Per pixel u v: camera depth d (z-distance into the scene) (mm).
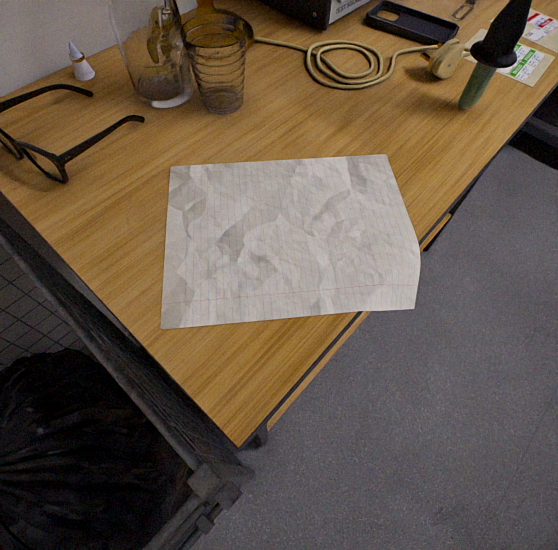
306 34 598
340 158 450
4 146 438
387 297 365
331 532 992
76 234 382
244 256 374
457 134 481
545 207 1613
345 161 448
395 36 603
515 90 536
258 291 354
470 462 1088
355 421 1139
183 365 316
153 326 333
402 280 373
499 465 1086
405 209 412
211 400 302
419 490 1048
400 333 1292
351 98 514
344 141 467
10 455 470
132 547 572
